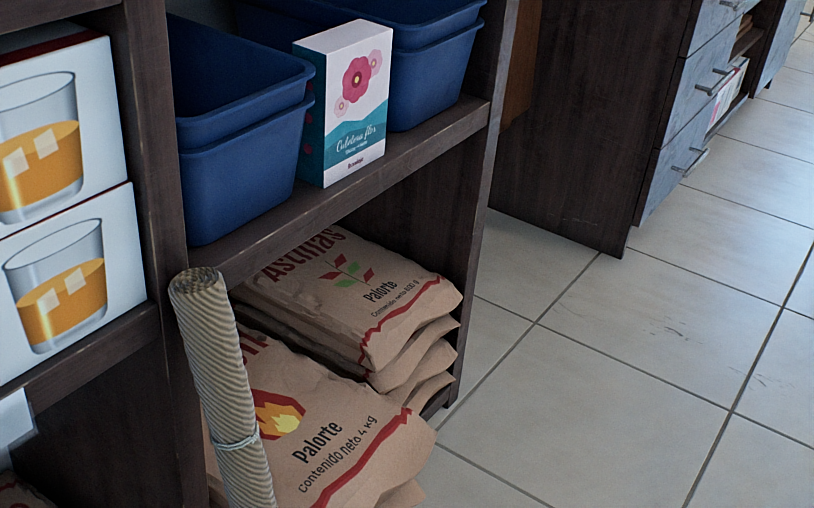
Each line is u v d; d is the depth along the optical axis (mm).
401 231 1306
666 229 2003
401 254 1329
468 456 1347
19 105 530
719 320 1712
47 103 547
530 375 1523
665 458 1378
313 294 1198
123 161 622
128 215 642
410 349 1218
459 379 1424
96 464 923
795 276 1876
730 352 1627
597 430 1420
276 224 811
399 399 1222
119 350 676
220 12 1094
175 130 634
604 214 1844
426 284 1238
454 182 1203
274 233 800
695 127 1920
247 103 709
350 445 1029
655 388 1521
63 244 598
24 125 538
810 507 1316
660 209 2083
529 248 1883
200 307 672
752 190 2210
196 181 711
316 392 1103
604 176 1803
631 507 1287
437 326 1271
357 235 1335
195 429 809
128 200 636
